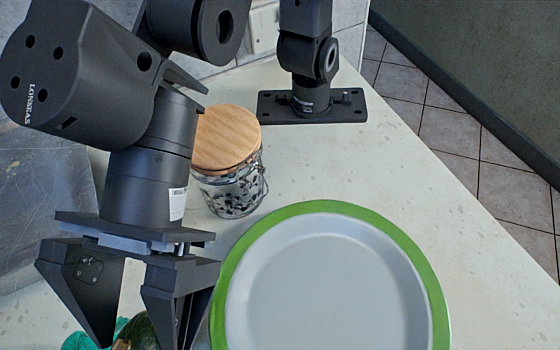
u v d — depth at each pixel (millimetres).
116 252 234
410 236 450
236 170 383
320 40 461
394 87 2005
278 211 454
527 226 1465
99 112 194
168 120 254
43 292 431
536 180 1593
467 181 1609
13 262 382
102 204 254
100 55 190
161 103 252
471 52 1717
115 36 194
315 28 435
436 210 470
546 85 1444
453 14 1736
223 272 410
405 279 404
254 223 473
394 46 2220
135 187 245
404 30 2100
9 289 416
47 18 186
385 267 419
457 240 444
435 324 366
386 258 422
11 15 456
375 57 2173
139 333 286
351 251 433
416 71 2076
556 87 1412
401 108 1904
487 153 1697
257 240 434
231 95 625
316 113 563
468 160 1678
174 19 256
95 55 186
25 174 459
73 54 178
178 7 252
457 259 429
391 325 381
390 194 489
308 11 424
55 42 182
